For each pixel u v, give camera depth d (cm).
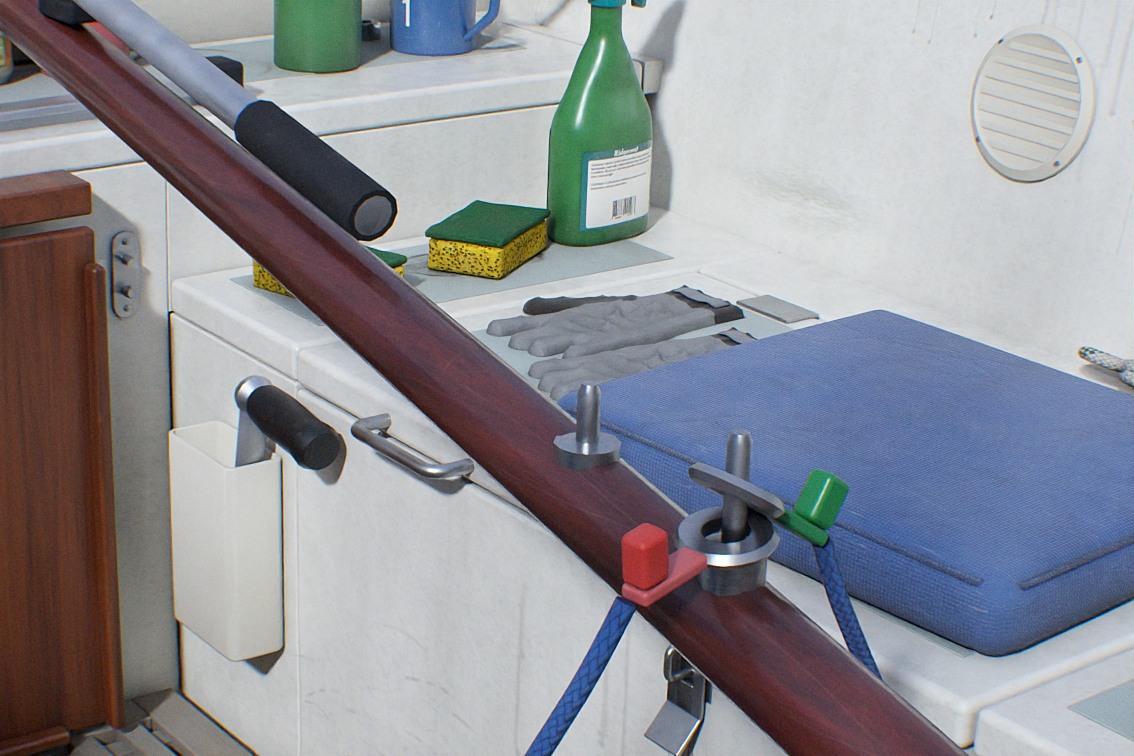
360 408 159.8
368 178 95.9
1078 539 124.5
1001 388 147.0
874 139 185.9
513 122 198.0
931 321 177.5
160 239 179.6
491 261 182.3
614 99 190.7
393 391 157.9
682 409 141.6
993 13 175.9
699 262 190.4
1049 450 136.6
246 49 204.5
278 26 195.8
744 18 198.3
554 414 87.8
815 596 128.3
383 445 151.6
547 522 85.8
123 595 187.4
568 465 85.2
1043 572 121.3
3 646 175.0
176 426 184.9
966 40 178.1
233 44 206.6
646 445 138.2
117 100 109.8
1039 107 171.2
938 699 117.7
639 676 139.2
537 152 200.7
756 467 132.8
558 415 87.8
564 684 146.0
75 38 114.4
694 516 80.5
